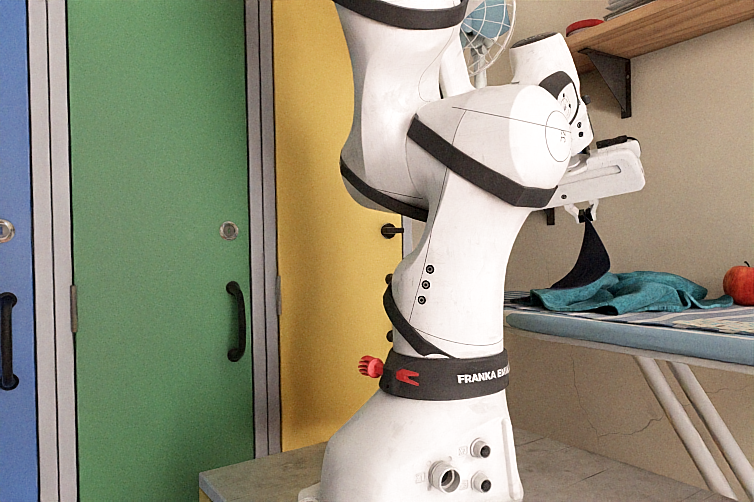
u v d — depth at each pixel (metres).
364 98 0.518
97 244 0.730
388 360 0.530
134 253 0.754
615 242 1.152
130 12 0.752
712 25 0.948
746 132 0.936
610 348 0.696
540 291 0.863
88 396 0.724
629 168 0.847
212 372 0.809
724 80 0.964
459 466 0.484
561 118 0.464
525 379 1.373
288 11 0.874
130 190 0.752
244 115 0.835
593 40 1.007
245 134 0.836
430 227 0.499
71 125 0.715
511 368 1.412
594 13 1.183
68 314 0.712
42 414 0.697
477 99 0.476
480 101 0.472
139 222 0.758
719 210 0.976
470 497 0.489
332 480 0.492
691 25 0.946
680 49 1.028
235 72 0.828
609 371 1.170
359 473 0.467
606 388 1.177
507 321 0.844
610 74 1.095
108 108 0.738
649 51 1.070
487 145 0.458
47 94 0.701
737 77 0.946
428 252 0.503
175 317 0.782
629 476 0.575
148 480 0.762
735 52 0.948
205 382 0.804
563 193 0.908
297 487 0.564
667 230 1.056
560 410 1.282
